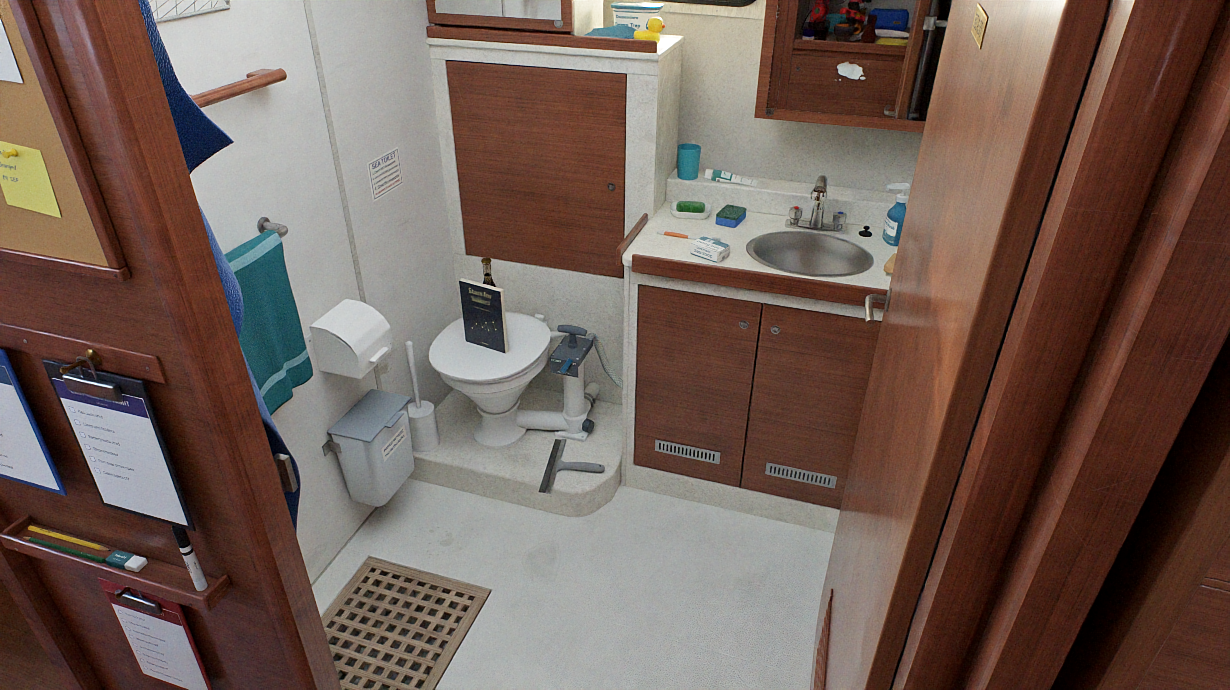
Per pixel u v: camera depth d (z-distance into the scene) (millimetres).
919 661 768
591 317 2553
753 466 2286
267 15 1639
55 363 973
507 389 2272
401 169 2222
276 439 1133
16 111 781
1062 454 586
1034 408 594
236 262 1564
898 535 881
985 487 643
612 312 2517
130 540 1178
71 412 1013
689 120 2488
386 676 1904
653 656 1954
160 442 983
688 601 2101
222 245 1628
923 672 774
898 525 893
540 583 2152
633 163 2232
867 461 1383
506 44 2159
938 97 1220
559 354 2356
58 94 753
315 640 1187
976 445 660
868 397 1585
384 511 2391
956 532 680
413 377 2365
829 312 1959
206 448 992
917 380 935
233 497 1007
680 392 2233
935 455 749
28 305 957
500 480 2386
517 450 2480
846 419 2102
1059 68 555
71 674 1451
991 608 721
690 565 2210
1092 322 548
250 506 1006
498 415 2445
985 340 674
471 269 2609
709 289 2034
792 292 1935
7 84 766
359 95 1981
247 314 1630
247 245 1602
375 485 2151
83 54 714
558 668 1923
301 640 1152
